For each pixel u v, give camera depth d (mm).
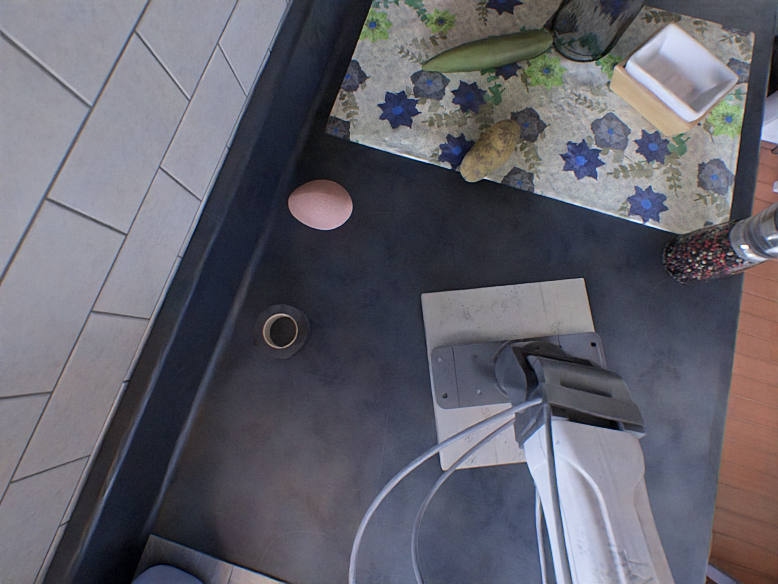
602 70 483
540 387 251
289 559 376
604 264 437
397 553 377
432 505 386
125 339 298
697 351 417
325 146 465
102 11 203
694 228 441
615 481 217
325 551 378
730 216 449
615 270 435
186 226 331
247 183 371
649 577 184
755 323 1340
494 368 392
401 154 461
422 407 405
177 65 266
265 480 390
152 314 323
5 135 176
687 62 446
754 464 1249
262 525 382
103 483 299
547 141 463
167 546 375
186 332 343
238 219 375
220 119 333
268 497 387
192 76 283
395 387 409
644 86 436
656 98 433
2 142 176
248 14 327
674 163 457
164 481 384
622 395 258
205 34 283
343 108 471
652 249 440
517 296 417
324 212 393
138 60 234
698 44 432
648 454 396
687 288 431
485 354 395
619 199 448
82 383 268
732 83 424
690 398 408
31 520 260
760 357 1317
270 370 412
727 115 471
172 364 336
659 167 456
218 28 295
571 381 263
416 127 466
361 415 403
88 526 294
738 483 1237
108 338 279
